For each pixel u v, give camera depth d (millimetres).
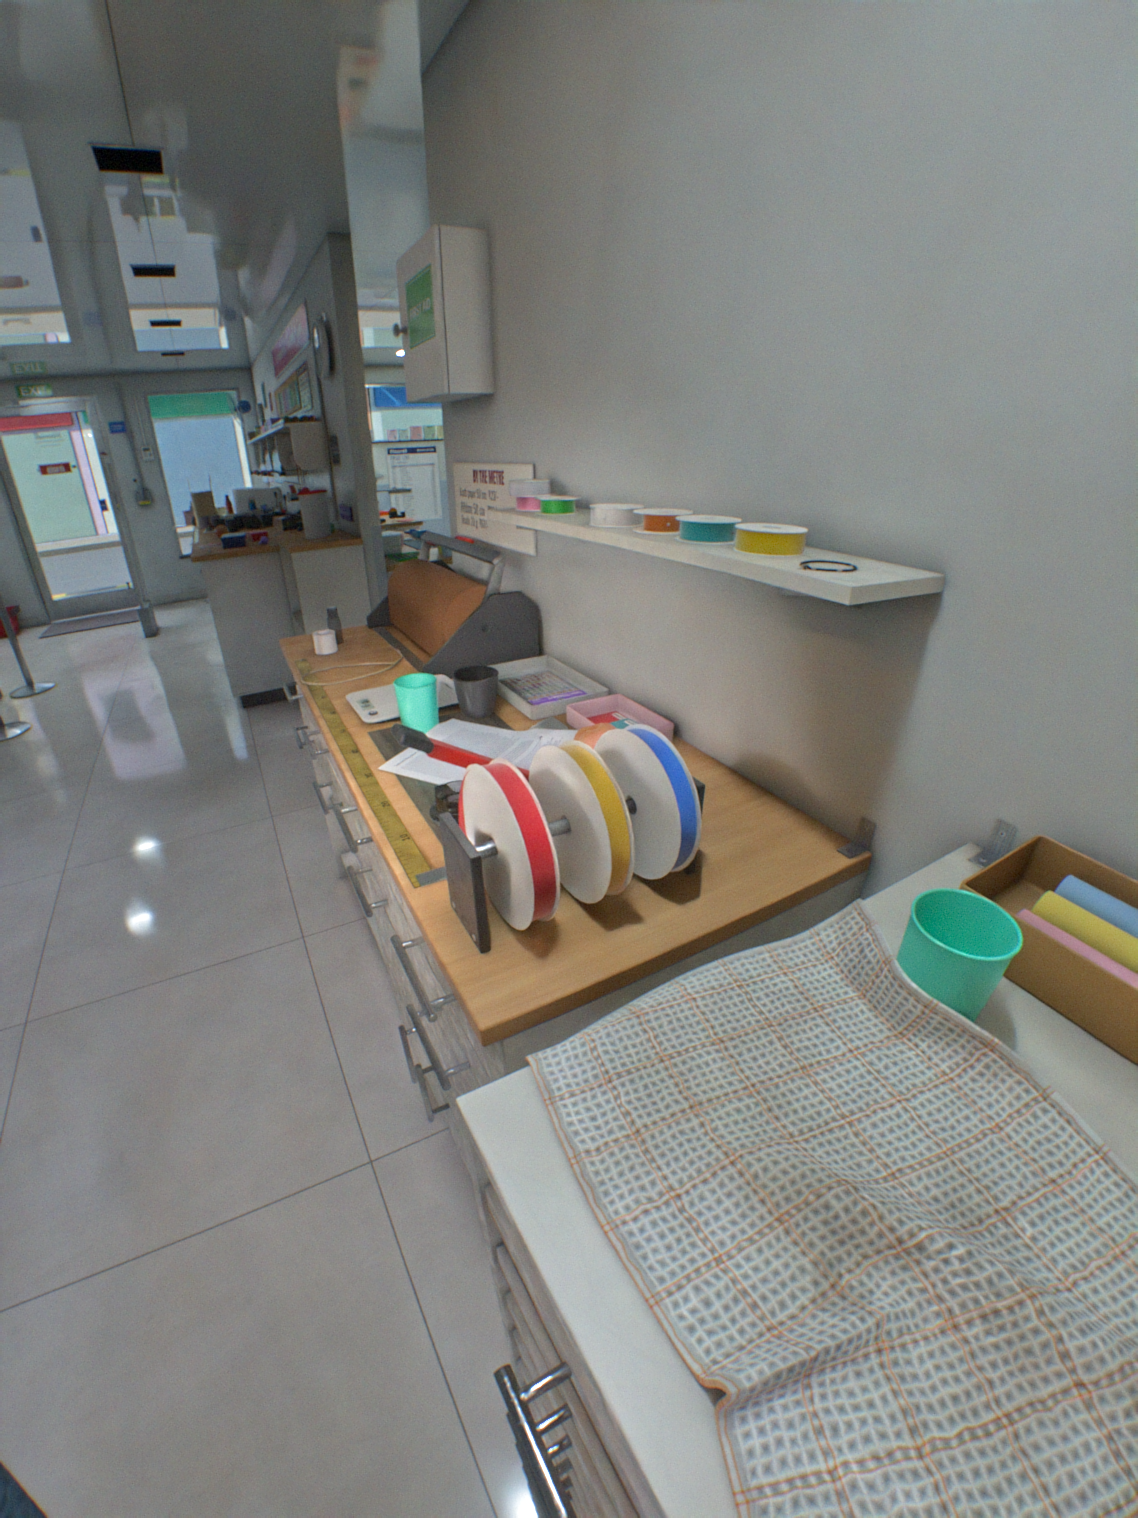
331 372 2708
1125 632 479
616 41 762
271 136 1504
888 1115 380
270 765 2882
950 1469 224
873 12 486
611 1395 259
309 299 2810
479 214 1222
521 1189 351
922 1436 235
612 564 1146
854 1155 358
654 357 896
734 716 962
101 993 1640
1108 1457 220
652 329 882
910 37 470
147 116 1333
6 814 2505
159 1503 746
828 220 598
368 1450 821
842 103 542
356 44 1148
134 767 2888
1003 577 559
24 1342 909
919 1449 231
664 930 670
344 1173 1227
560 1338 350
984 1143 357
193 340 4124
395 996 1444
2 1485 233
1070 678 528
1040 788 577
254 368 5422
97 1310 966
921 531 620
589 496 1153
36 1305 961
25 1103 1323
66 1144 1242
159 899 2014
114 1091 1369
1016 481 524
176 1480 771
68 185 1628
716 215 719
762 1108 391
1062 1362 246
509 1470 804
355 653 1562
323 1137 1297
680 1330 281
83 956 1766
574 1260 315
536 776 720
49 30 984
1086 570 494
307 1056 1486
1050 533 511
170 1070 1431
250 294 3097
